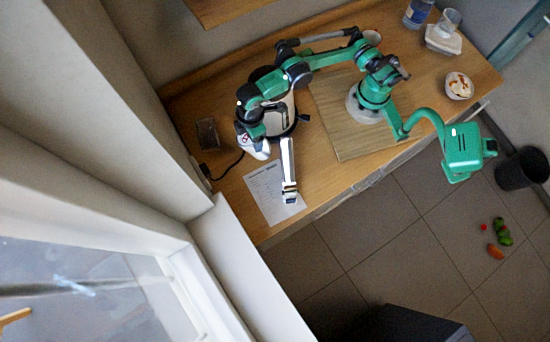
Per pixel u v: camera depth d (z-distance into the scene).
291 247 1.774
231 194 0.937
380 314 1.485
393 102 1.056
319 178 0.967
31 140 0.236
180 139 0.930
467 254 1.806
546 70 1.485
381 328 1.298
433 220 1.865
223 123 1.007
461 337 0.870
